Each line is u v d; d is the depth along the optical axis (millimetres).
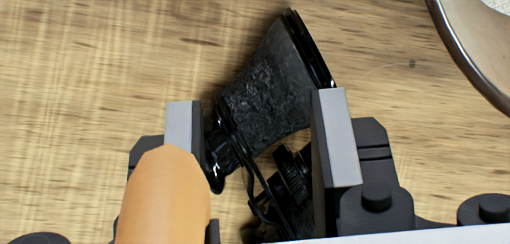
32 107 620
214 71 650
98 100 632
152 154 63
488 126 723
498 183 737
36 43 612
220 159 630
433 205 725
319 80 624
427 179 718
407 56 690
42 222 640
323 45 669
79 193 643
